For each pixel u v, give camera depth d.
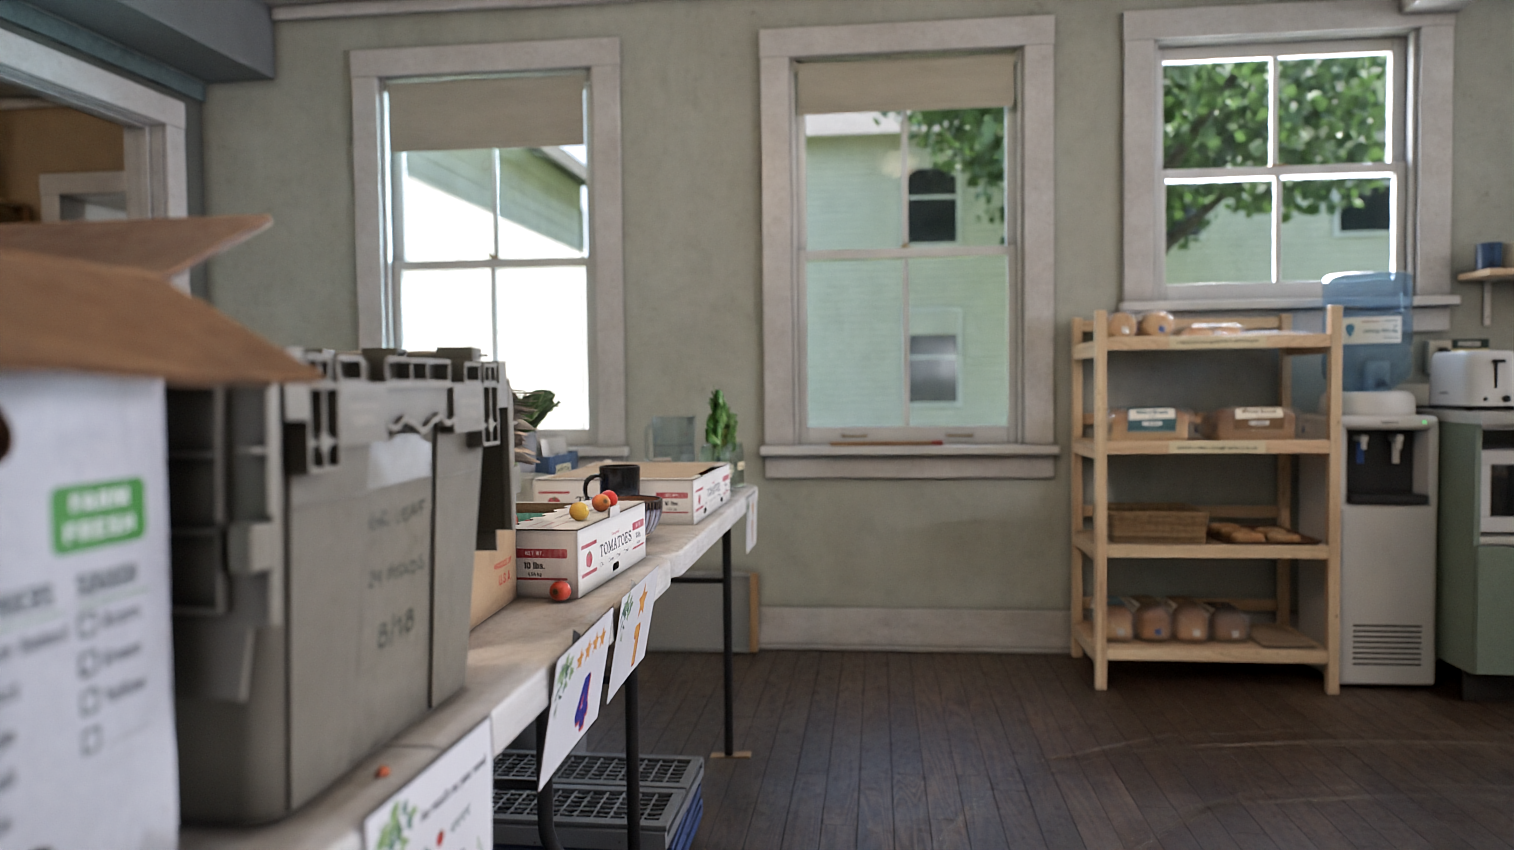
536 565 1.379
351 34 4.112
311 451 0.661
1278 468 3.739
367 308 4.129
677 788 2.203
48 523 0.502
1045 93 3.801
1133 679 3.534
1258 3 3.724
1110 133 3.800
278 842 0.642
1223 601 3.771
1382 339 3.372
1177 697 3.328
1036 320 3.837
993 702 3.298
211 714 0.654
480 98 4.060
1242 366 3.780
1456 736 2.936
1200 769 2.711
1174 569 3.835
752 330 3.978
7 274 0.449
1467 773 2.662
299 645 0.671
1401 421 3.348
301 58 4.140
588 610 1.298
